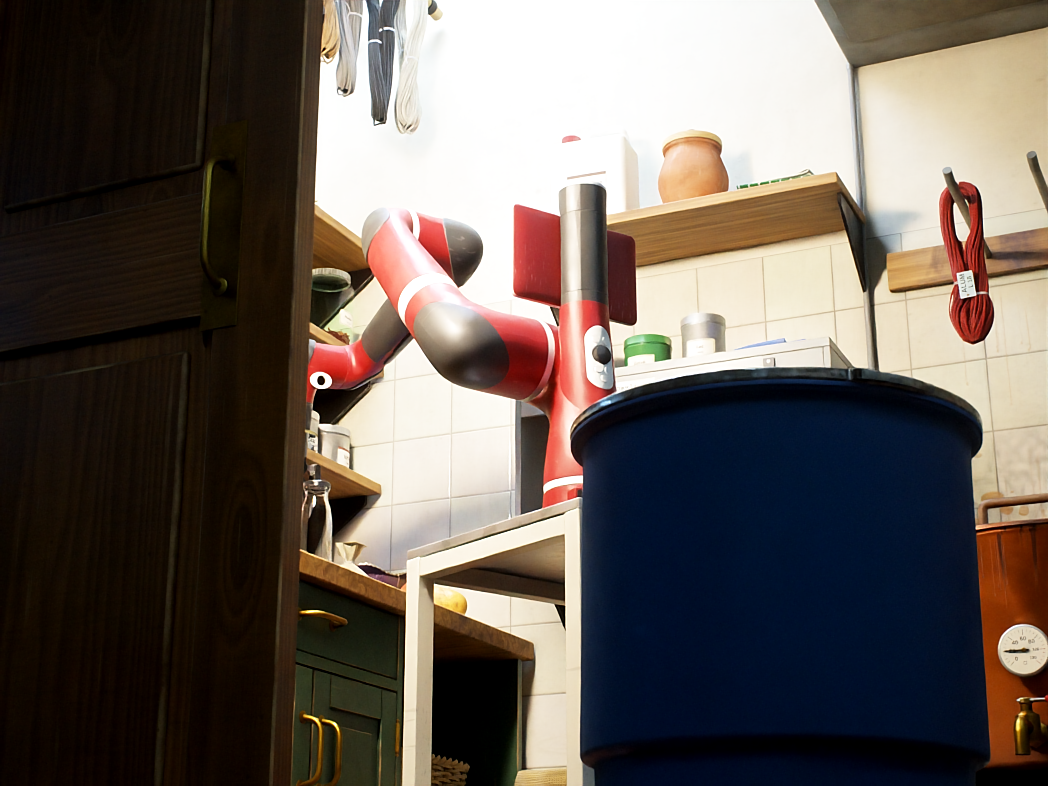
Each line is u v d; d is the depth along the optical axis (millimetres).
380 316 3246
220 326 1958
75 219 2125
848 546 1467
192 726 1817
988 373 3393
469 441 3850
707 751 1443
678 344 3701
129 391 1996
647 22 3981
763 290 3654
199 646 1843
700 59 3890
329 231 3885
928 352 3458
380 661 3050
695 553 1487
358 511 3900
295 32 2045
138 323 2015
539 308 3875
